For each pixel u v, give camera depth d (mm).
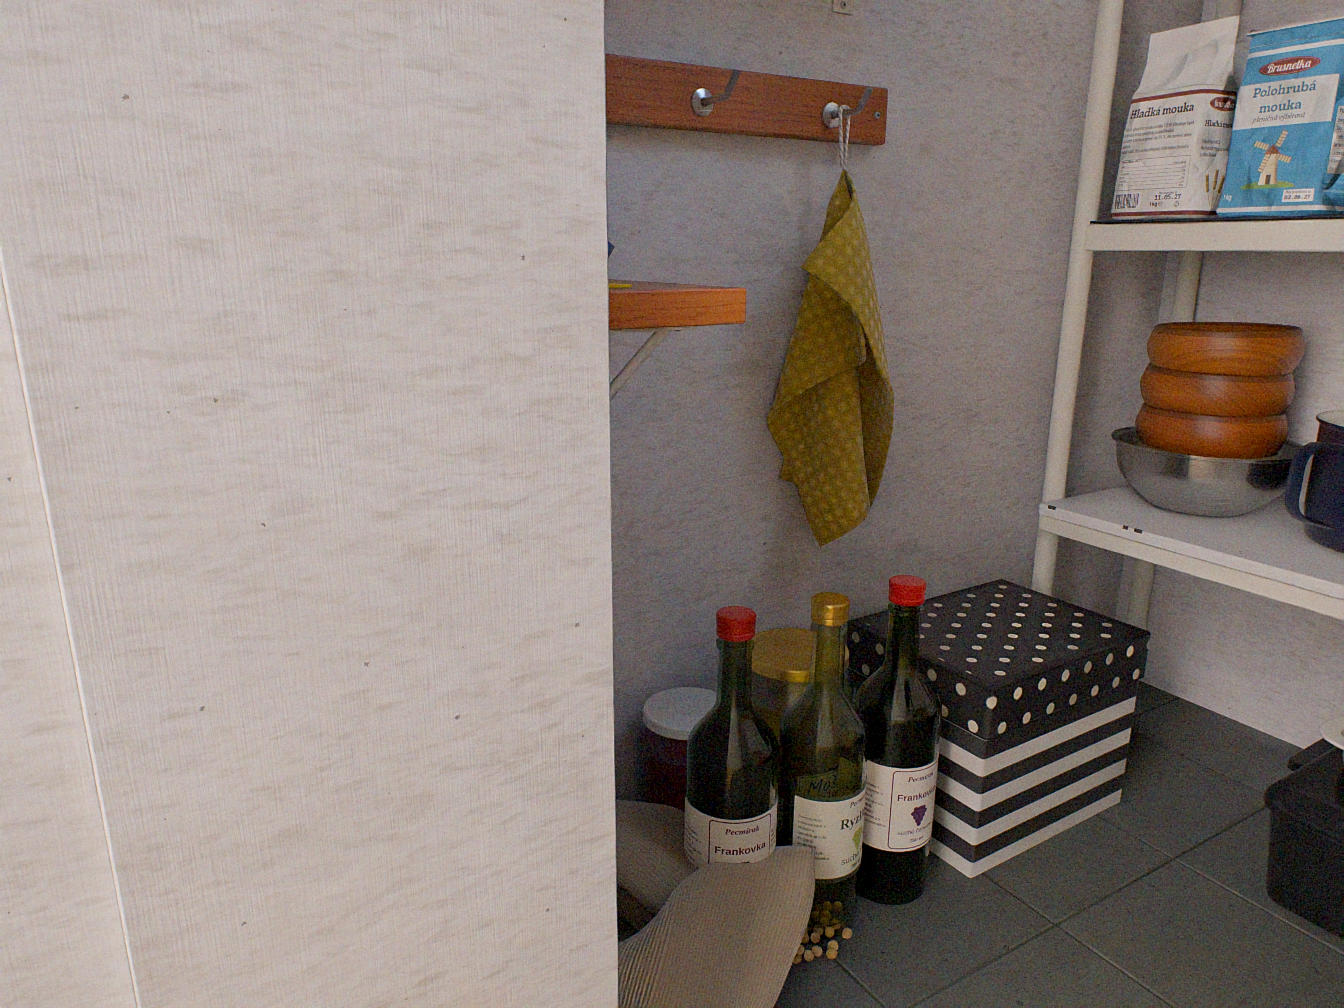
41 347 286
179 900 347
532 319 367
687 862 763
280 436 328
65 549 301
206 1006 363
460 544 373
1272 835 838
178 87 288
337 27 307
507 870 422
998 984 756
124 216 289
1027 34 963
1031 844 927
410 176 330
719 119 780
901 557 1048
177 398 308
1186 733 1151
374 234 329
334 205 320
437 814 397
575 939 453
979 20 925
